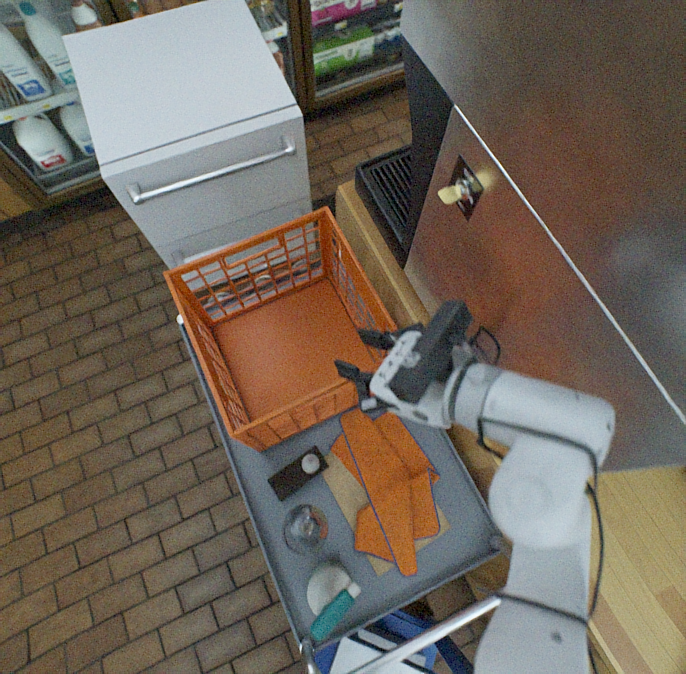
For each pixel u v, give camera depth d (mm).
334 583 771
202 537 1690
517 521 376
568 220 442
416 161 686
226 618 1599
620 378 466
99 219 2173
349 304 1019
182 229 1546
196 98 1327
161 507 1727
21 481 1763
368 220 1001
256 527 896
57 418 1846
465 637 1573
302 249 1960
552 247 481
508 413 428
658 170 333
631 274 397
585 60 351
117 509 1726
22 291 2046
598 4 328
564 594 430
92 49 1401
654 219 353
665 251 356
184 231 1559
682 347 378
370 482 933
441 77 538
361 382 552
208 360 796
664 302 377
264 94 1329
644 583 753
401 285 945
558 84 384
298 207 1682
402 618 1415
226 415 714
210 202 1479
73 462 1786
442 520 915
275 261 1963
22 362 1930
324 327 1053
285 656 1558
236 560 1663
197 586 1634
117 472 1772
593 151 380
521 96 430
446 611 1601
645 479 808
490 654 382
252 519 901
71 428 1832
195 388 1884
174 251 1633
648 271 379
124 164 1248
